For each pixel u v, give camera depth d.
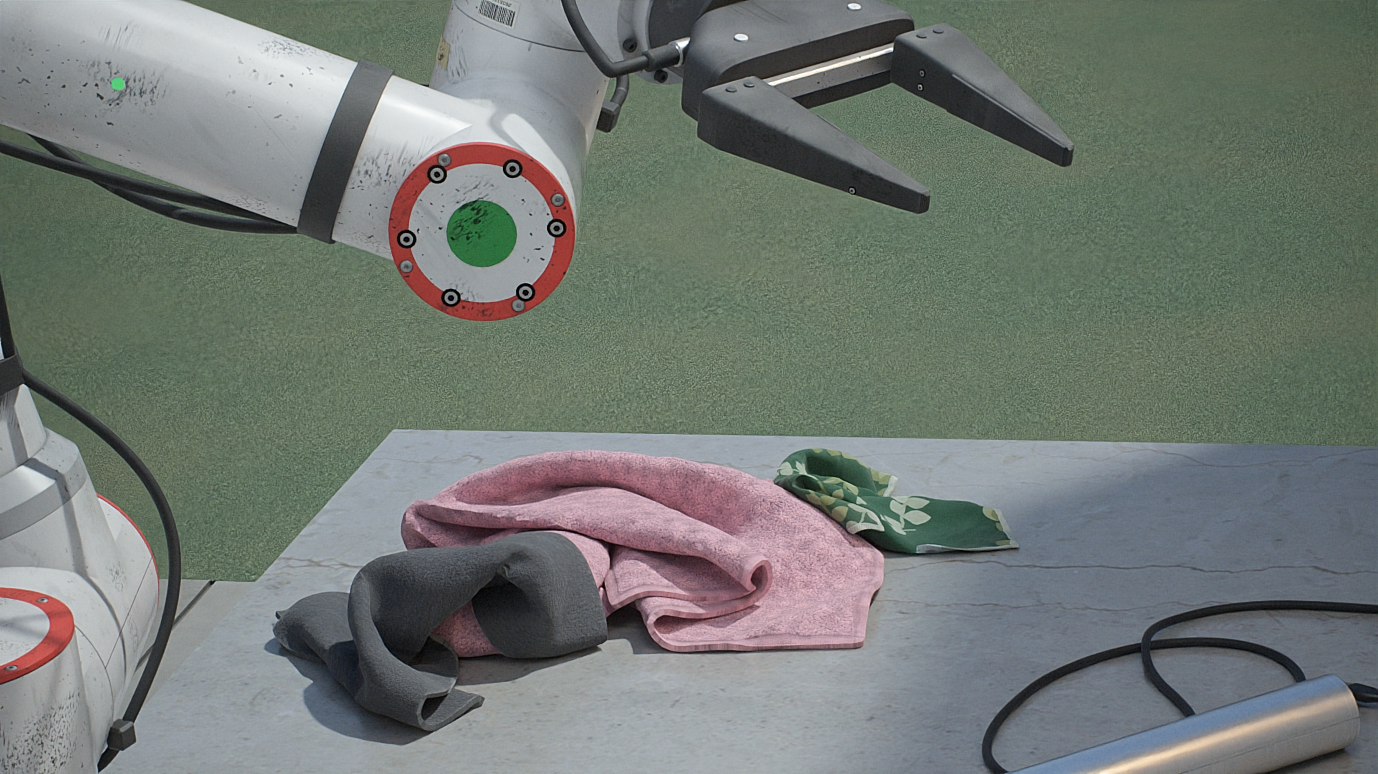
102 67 1.497
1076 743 1.928
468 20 1.603
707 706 2.010
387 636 2.063
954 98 1.493
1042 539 2.192
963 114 1.491
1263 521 2.190
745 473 2.192
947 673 2.024
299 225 1.530
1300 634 2.034
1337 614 2.055
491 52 1.598
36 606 1.658
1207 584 2.109
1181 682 1.988
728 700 2.015
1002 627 2.076
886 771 1.916
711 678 2.044
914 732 1.957
